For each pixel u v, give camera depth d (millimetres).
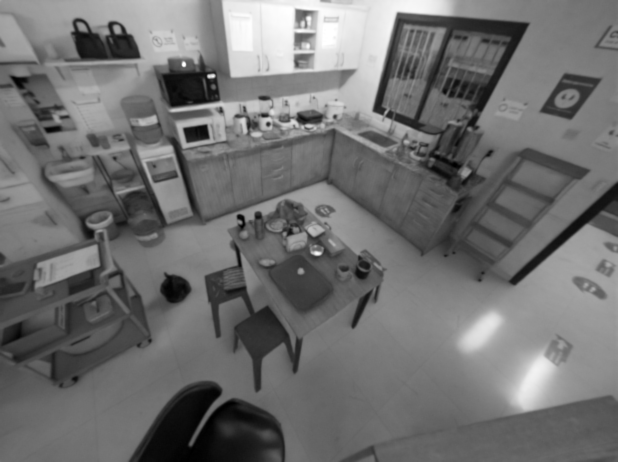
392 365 1928
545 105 1950
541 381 1911
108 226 2584
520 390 1855
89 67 2042
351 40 2950
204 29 2335
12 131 1932
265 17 2292
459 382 1869
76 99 2109
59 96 2036
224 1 2052
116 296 1458
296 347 1516
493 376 1916
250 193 3088
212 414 1279
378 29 2849
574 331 2243
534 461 826
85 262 1469
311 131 3073
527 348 2098
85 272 1407
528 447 853
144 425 1568
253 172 2926
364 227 3128
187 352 1904
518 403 1791
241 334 1596
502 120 2204
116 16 1965
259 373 1610
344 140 3190
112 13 1944
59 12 1794
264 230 1921
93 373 1761
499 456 830
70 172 2296
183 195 2803
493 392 1833
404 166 2547
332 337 2062
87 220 2526
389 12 2684
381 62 2958
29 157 2041
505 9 1950
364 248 2853
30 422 1544
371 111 3325
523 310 2373
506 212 2286
